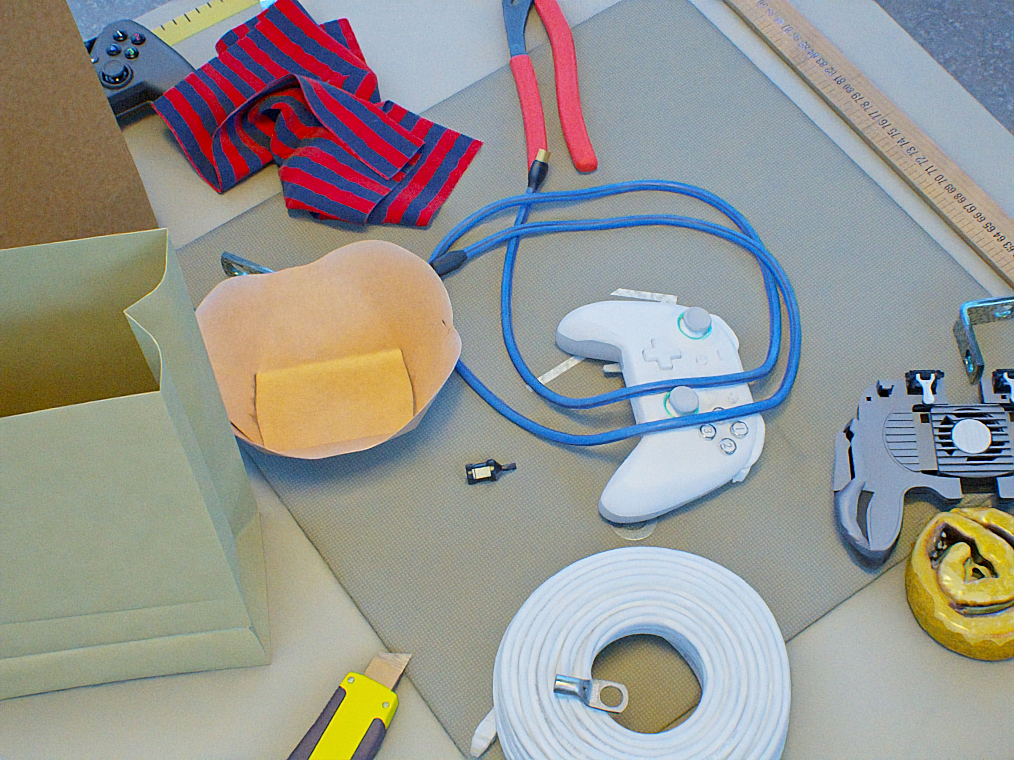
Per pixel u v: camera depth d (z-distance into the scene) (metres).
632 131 1.248
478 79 1.280
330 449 1.088
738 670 0.983
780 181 1.221
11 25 0.973
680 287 1.179
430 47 1.297
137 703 1.045
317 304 1.140
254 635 1.018
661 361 1.095
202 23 1.316
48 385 0.937
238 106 1.258
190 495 0.868
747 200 1.214
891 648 1.048
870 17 1.299
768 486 1.101
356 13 1.316
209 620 0.992
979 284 1.173
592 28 1.298
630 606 1.008
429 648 1.053
